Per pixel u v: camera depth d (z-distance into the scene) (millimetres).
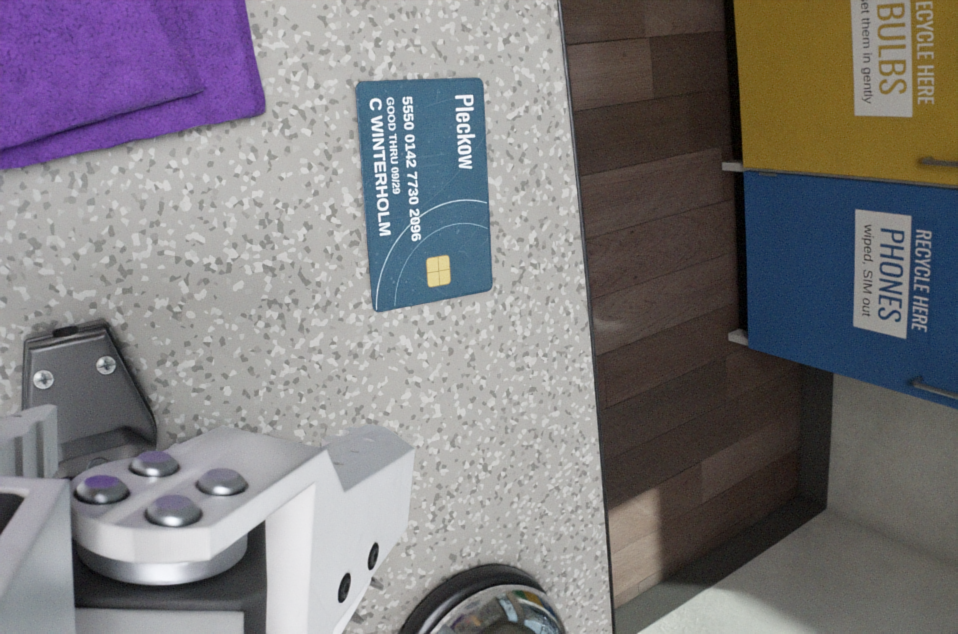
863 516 1973
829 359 1570
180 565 80
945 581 1706
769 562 1902
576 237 339
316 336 284
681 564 1928
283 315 275
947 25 1161
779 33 1449
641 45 1510
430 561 333
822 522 2023
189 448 101
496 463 341
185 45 232
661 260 1659
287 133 262
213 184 252
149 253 246
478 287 315
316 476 106
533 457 352
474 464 335
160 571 79
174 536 78
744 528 2048
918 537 1833
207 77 239
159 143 240
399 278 295
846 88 1362
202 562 81
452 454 328
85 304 238
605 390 1649
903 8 1217
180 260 252
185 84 227
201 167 249
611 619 409
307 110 264
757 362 1919
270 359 276
